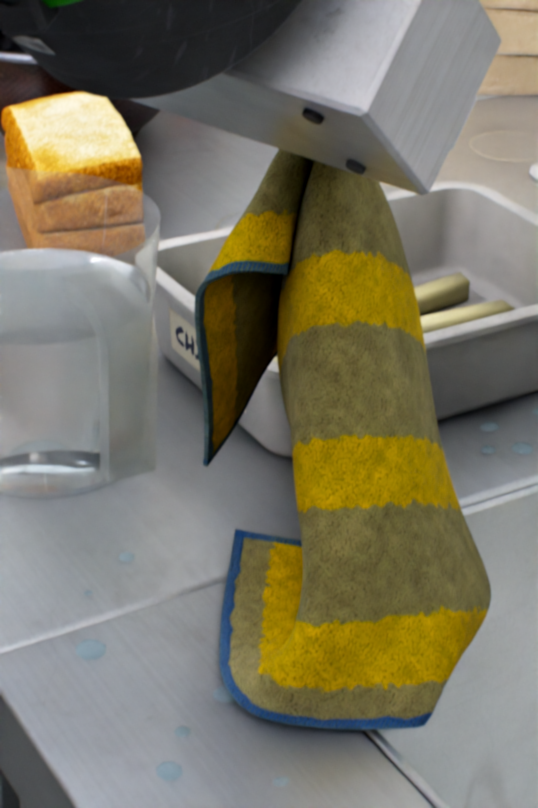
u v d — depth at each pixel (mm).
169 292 743
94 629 608
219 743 555
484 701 733
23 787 577
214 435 618
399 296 581
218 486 694
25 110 919
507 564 707
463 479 703
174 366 786
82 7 394
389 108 443
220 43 418
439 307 834
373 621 553
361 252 562
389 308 572
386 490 558
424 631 562
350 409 554
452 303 839
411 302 595
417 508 570
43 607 619
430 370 720
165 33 408
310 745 555
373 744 556
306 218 560
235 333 600
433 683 562
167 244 786
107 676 585
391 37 436
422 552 568
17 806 718
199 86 480
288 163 564
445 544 580
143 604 623
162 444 723
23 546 654
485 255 855
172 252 786
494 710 739
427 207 854
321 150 484
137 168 851
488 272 855
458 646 572
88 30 403
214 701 574
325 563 548
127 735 558
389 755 554
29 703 571
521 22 1107
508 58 1120
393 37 436
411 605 561
